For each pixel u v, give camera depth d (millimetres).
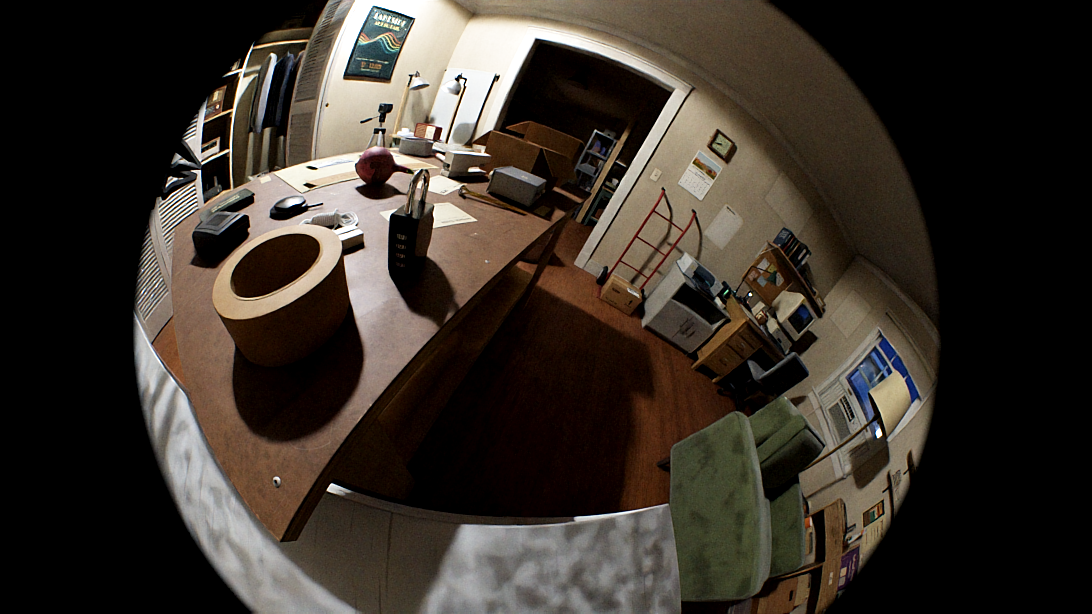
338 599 52
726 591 270
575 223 3660
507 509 752
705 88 978
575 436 1099
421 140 561
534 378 1253
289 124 583
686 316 1874
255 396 74
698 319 1848
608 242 2215
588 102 3792
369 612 57
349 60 547
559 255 2464
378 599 72
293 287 89
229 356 71
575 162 909
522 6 747
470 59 1289
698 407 1650
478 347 948
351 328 141
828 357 1278
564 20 865
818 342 1475
